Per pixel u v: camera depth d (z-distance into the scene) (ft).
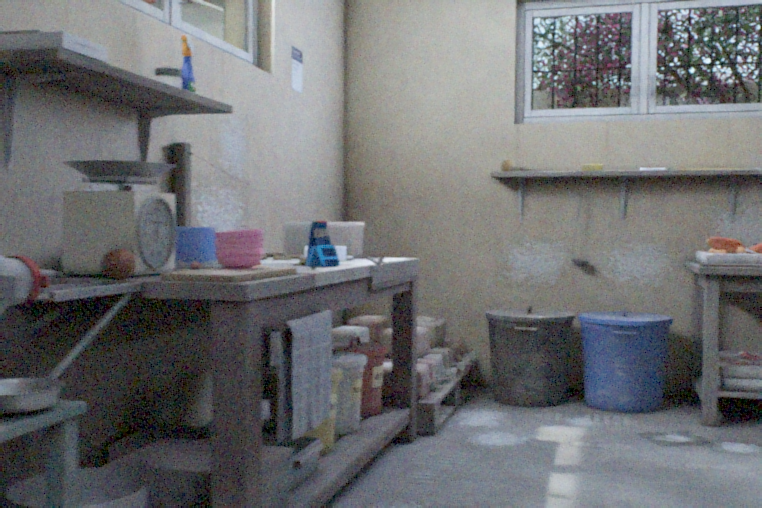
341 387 10.121
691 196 14.972
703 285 13.818
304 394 7.006
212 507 6.440
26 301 5.354
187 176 10.032
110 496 6.289
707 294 12.889
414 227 16.277
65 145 8.100
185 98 8.612
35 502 6.073
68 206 6.995
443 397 12.844
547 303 15.677
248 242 7.162
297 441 8.798
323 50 15.293
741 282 12.822
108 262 6.621
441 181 16.112
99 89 8.068
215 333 6.387
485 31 15.805
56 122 7.965
